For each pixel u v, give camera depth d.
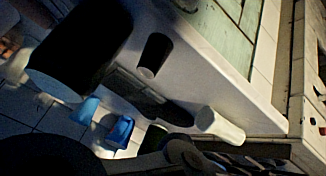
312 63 0.600
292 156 0.458
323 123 0.546
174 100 0.438
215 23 0.384
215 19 0.387
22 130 0.595
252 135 0.551
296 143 0.453
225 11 0.418
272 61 0.495
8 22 0.347
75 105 0.683
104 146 0.730
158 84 0.399
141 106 0.491
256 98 0.333
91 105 0.620
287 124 0.383
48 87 0.192
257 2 0.527
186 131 0.606
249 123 0.399
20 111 0.602
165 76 0.360
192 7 0.335
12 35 0.460
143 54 0.254
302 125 0.463
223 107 0.381
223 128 0.383
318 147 0.486
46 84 0.188
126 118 0.702
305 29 0.631
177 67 0.321
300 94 0.519
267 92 0.444
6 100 0.587
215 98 0.362
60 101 0.658
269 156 0.489
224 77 0.297
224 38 0.393
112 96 0.577
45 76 0.180
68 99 0.206
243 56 0.423
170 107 0.446
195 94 0.377
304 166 0.484
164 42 0.260
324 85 0.628
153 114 0.513
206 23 0.366
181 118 0.471
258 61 0.449
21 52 0.407
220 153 0.675
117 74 0.390
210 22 0.375
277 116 0.365
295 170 0.619
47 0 0.295
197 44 0.268
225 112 0.396
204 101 0.389
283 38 0.674
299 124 0.468
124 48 0.330
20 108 0.603
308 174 0.491
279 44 0.673
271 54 0.500
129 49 0.327
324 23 0.812
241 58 0.416
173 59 0.306
